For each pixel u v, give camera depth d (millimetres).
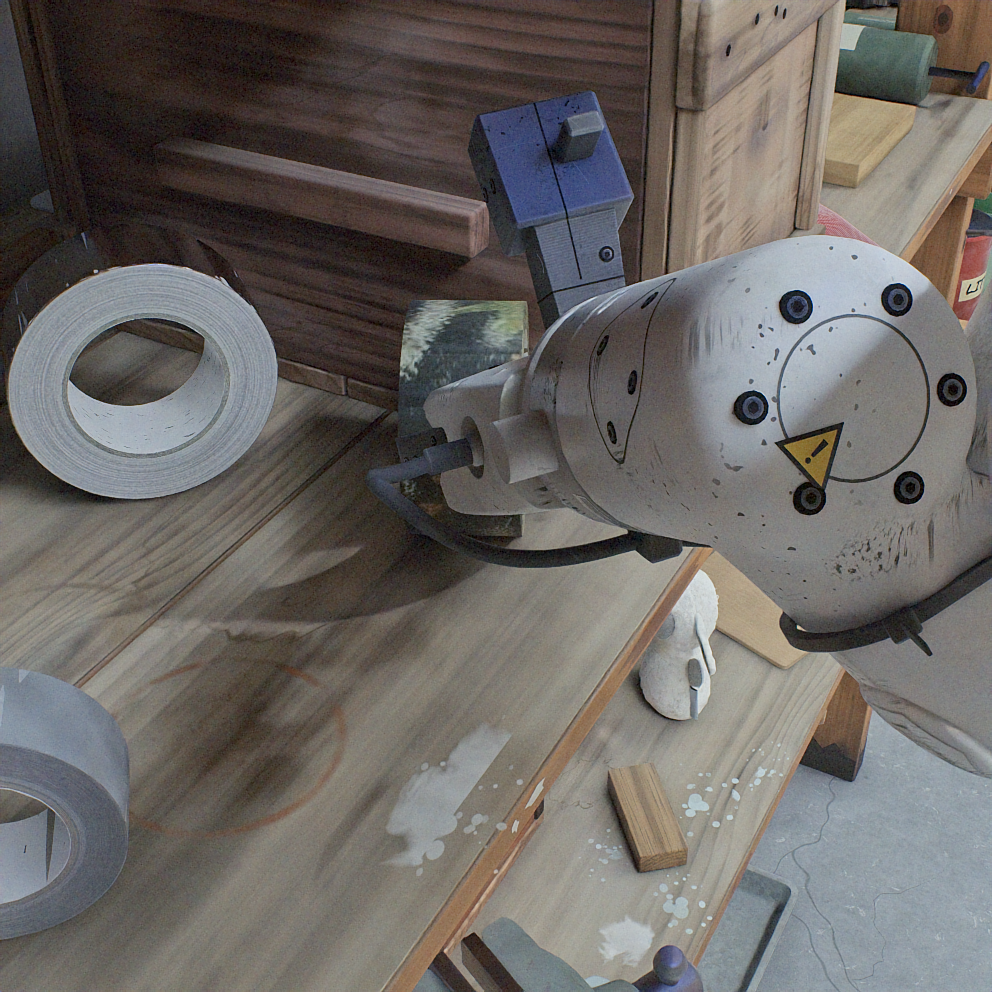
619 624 635
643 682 1174
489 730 581
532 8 612
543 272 444
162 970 488
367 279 745
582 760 1132
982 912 1527
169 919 506
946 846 1602
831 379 296
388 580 664
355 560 677
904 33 1154
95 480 700
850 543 304
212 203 773
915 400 301
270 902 511
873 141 1060
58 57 772
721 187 689
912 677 320
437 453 443
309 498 720
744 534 305
